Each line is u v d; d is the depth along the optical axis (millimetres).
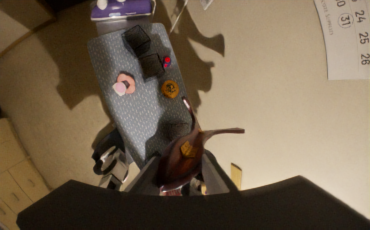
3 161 450
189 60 569
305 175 175
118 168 624
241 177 492
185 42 520
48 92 845
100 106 1085
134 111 408
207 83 513
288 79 178
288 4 94
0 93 549
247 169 435
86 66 950
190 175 68
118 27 331
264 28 173
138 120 419
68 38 800
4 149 499
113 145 1048
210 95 530
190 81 664
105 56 334
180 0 369
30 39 603
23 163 693
